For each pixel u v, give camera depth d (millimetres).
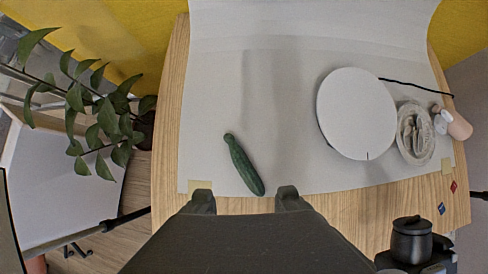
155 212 309
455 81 536
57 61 1548
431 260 110
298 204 104
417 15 309
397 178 281
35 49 1793
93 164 708
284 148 323
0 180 108
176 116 359
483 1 211
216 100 358
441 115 262
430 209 249
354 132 280
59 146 498
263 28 384
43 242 385
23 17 281
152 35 535
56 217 466
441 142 284
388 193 278
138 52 623
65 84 1400
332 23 368
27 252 127
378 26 352
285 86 354
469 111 467
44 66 1584
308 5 355
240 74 369
